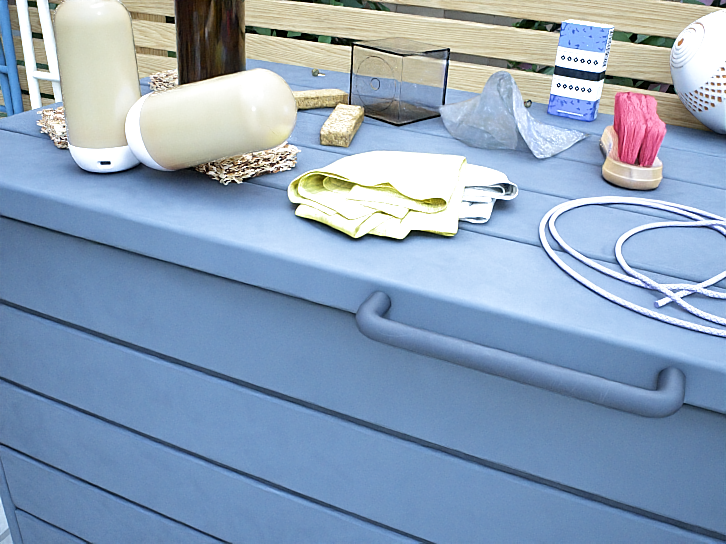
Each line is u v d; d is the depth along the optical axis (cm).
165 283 55.9
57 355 65.6
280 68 99.0
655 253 51.1
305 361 53.3
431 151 69.2
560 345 41.9
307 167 63.0
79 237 58.0
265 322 53.3
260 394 56.9
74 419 68.7
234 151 53.4
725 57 74.0
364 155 56.4
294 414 56.0
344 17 106.1
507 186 59.2
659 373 40.1
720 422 41.9
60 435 70.9
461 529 53.9
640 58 92.0
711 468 43.4
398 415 51.8
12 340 67.6
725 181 66.8
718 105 76.8
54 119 65.8
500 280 45.9
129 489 69.8
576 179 64.4
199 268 51.1
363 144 69.9
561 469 47.9
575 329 41.3
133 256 56.1
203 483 64.5
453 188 53.3
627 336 40.6
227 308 54.3
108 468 69.8
